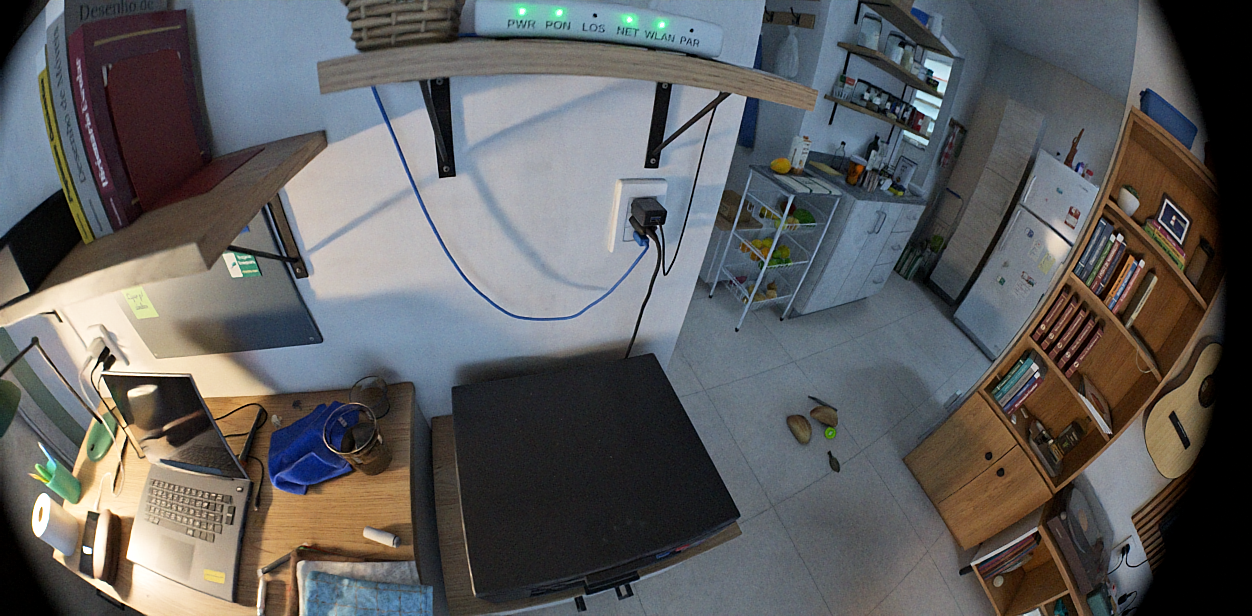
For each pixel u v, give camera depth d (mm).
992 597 466
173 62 152
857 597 763
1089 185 774
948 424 958
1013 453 638
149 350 348
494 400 560
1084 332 428
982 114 1826
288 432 465
